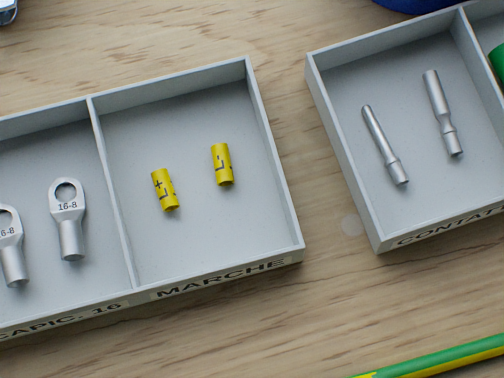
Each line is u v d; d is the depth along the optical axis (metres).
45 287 0.374
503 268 0.377
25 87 0.400
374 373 0.359
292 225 0.365
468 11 0.392
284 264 0.375
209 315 0.372
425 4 0.398
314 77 0.380
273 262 0.366
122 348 0.369
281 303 0.374
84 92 0.399
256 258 0.358
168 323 0.372
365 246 0.380
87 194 0.384
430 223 0.361
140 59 0.403
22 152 0.390
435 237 0.380
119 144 0.390
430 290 0.374
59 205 0.381
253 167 0.387
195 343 0.369
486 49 0.401
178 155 0.389
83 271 0.376
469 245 0.379
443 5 0.400
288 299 0.374
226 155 0.382
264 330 0.371
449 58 0.400
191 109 0.394
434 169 0.386
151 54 0.403
